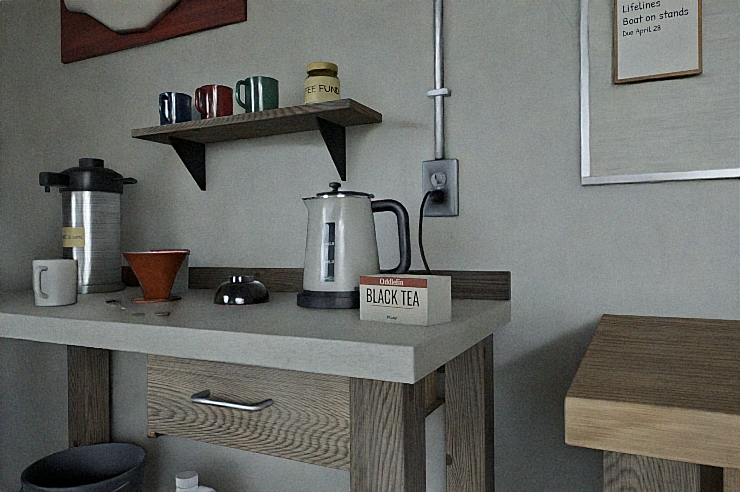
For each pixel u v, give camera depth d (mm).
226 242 1471
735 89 941
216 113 1328
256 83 1264
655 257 1014
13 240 1894
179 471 1555
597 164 1041
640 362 629
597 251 1059
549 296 1099
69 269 1114
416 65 1222
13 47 1884
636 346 724
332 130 1241
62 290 1103
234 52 1453
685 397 488
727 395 493
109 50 1642
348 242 1011
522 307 1123
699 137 966
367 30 1276
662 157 992
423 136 1216
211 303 1122
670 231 1003
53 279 1094
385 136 1258
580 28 1049
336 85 1205
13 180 1891
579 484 1077
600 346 727
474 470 1055
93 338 886
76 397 1578
